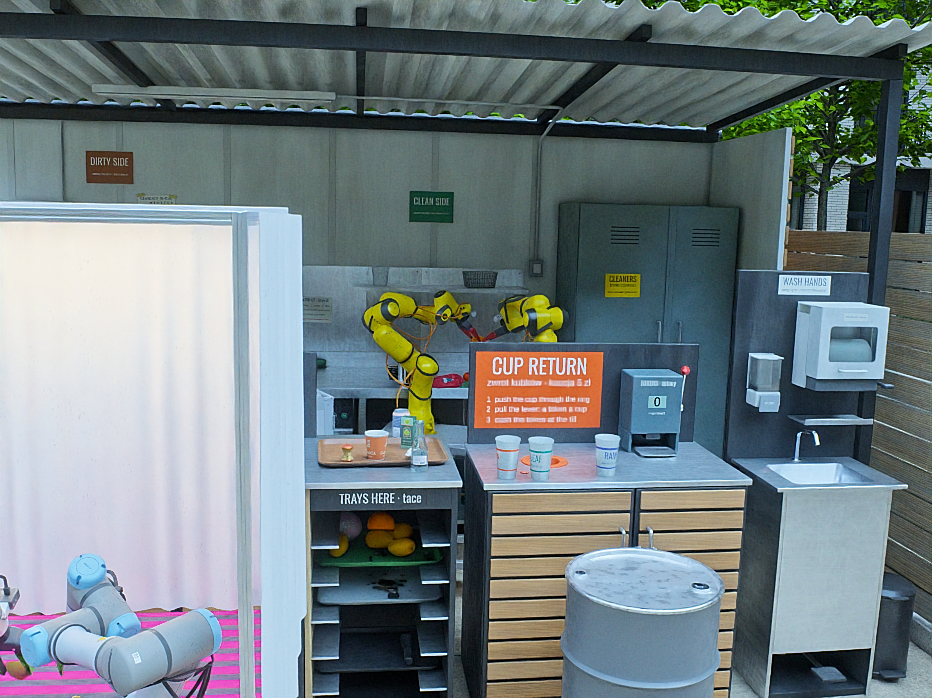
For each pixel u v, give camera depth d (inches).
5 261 82.49
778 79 164.26
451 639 112.42
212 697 73.54
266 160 194.05
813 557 124.04
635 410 127.67
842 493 123.16
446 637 115.04
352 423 179.56
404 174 198.42
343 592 119.45
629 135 202.58
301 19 132.31
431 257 201.83
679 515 115.13
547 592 114.29
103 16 118.17
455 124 197.11
